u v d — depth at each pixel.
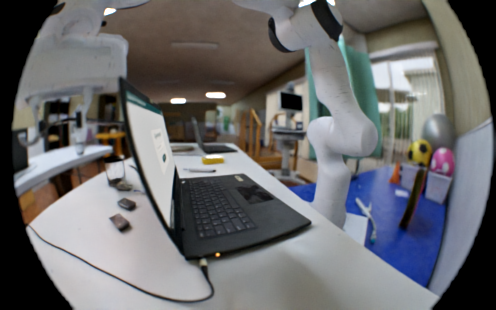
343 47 1.754
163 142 0.329
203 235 0.216
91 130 2.346
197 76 5.923
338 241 0.213
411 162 0.822
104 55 0.102
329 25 0.231
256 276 0.156
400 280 0.072
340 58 0.319
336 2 1.385
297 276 0.151
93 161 2.479
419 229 0.357
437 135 0.652
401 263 0.243
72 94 0.081
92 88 0.099
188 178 0.477
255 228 0.249
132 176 0.456
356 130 0.311
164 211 0.165
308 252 0.198
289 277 0.151
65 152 0.555
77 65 0.068
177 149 0.980
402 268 0.217
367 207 0.742
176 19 2.006
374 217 0.619
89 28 0.065
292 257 0.191
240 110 11.890
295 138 1.939
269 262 0.183
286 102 2.133
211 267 0.165
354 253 0.172
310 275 0.149
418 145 0.783
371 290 0.087
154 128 0.255
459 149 0.334
